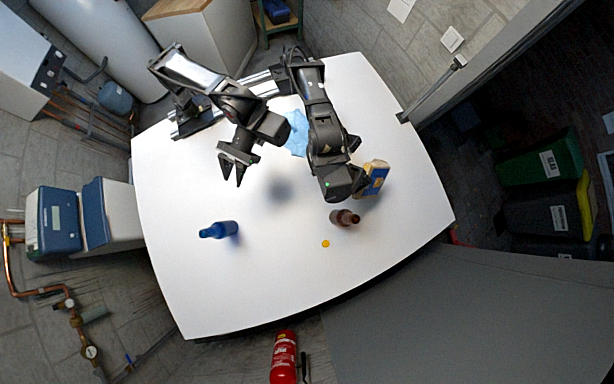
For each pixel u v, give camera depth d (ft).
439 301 1.974
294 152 2.335
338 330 2.554
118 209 2.176
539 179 3.150
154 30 3.099
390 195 2.245
